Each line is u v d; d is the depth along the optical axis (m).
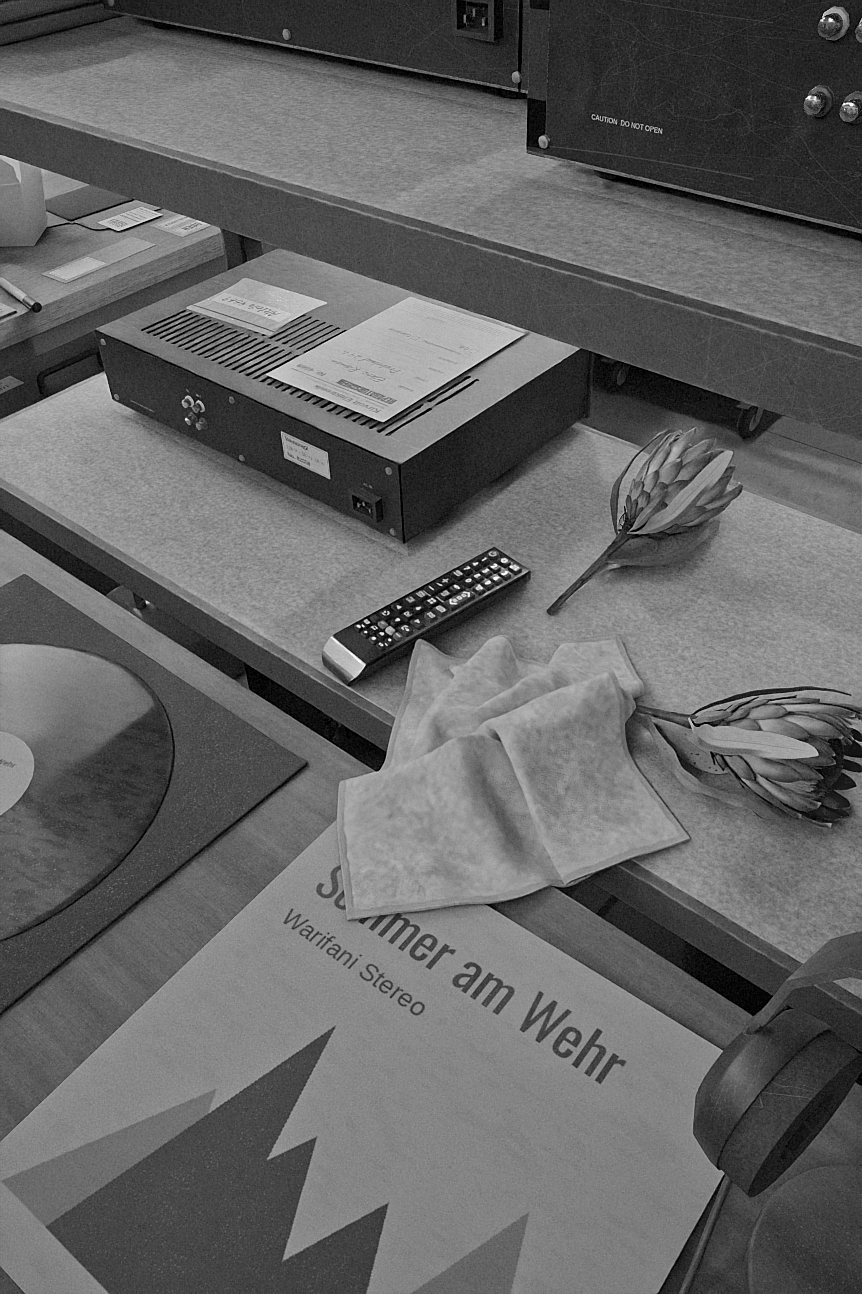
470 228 0.526
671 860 0.706
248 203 0.605
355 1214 0.550
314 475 0.992
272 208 0.594
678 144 0.509
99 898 0.702
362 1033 0.623
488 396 0.982
